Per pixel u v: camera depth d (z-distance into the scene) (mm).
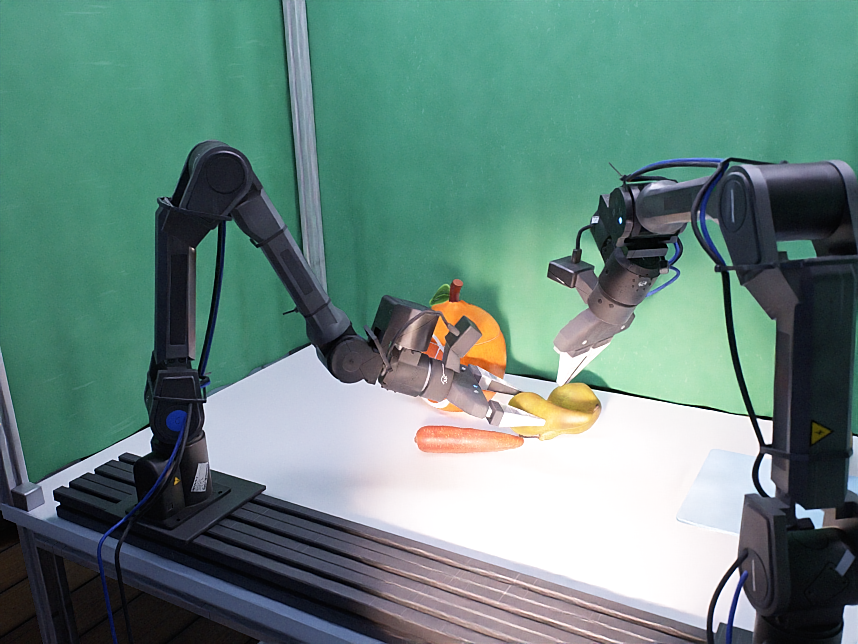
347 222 1574
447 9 1341
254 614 891
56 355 1164
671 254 1272
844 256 580
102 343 1220
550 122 1310
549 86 1294
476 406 1040
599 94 1262
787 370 597
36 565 1125
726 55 1152
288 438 1260
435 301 1348
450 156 1418
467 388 1065
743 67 1145
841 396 589
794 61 1113
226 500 1001
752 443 1194
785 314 594
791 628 623
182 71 1295
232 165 878
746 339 1249
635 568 920
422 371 1055
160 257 900
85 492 1056
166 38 1255
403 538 921
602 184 1303
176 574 943
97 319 1207
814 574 606
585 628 770
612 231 913
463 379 1092
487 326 1291
